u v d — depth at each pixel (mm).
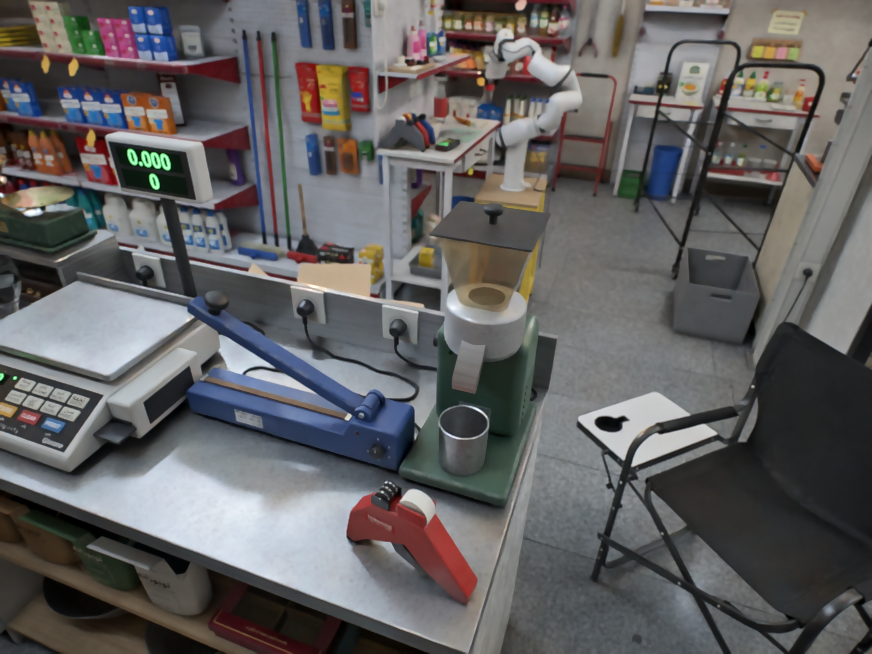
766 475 1546
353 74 2893
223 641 1135
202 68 2890
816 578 1274
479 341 864
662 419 1774
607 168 5176
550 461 2218
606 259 3813
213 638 1140
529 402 1103
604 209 4628
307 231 3550
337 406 993
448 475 938
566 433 2356
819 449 1446
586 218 4446
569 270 3657
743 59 4417
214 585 1237
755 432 1612
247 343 978
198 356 1197
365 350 1299
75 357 1034
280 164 3362
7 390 1027
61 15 2929
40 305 1186
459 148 2729
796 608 1209
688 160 4858
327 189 3344
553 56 4690
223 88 3239
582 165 4876
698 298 2908
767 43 4306
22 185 3695
